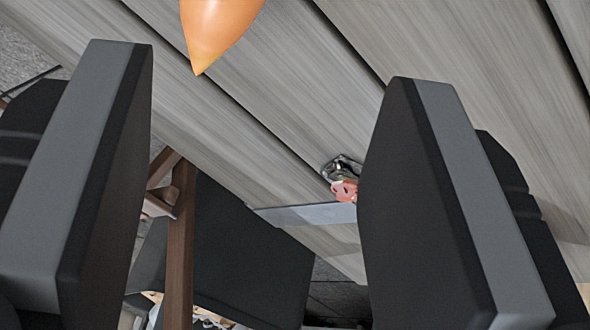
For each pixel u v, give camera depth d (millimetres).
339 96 367
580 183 377
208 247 1247
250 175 497
